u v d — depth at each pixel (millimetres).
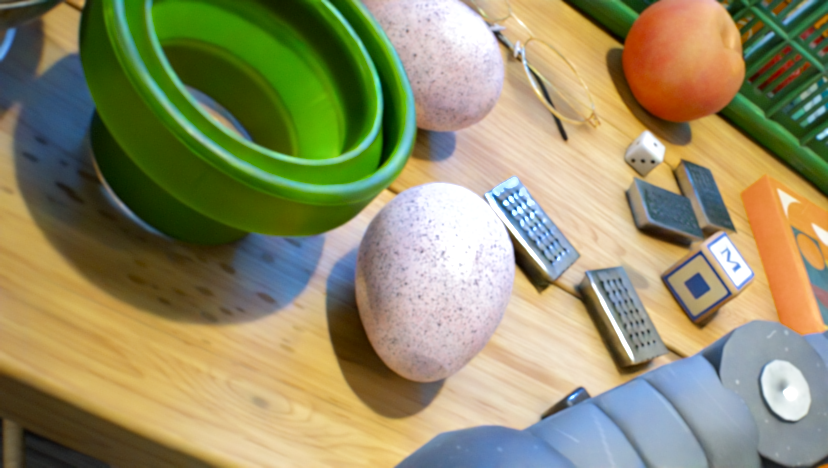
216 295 313
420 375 326
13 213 270
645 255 526
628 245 519
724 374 95
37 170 284
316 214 285
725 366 96
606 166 548
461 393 371
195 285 308
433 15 399
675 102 594
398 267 321
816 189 777
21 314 256
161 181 261
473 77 406
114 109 252
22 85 295
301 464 302
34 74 300
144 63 258
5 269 259
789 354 101
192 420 281
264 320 322
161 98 247
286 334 326
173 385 283
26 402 257
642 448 86
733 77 594
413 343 318
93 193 296
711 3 591
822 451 98
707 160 652
